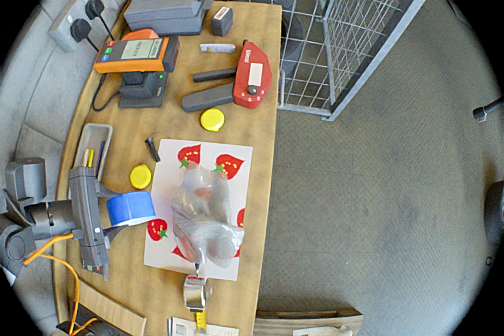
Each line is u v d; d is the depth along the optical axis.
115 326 0.392
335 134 1.481
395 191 1.399
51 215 0.246
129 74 0.429
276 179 1.417
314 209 1.378
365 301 1.239
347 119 1.506
